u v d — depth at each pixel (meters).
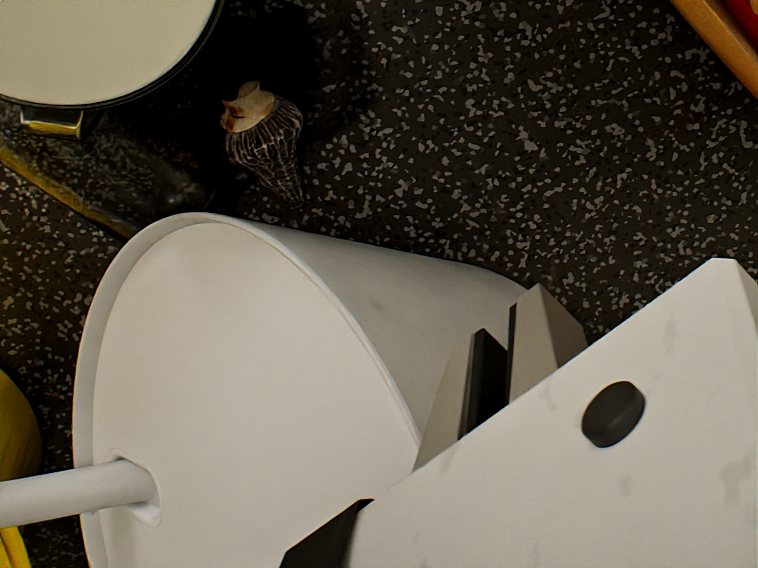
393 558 0.112
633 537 0.090
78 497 0.382
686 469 0.092
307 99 0.411
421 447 0.163
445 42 0.407
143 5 0.291
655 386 0.104
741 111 0.427
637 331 0.113
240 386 0.343
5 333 0.440
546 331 0.165
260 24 0.398
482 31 0.407
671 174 0.435
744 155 0.434
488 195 0.433
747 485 0.086
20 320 0.439
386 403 0.298
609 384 0.110
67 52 0.295
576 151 0.428
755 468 0.087
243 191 0.424
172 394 0.369
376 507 0.122
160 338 0.372
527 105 0.419
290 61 0.406
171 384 0.369
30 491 0.376
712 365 0.101
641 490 0.094
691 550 0.085
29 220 0.422
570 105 0.421
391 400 0.296
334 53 0.406
